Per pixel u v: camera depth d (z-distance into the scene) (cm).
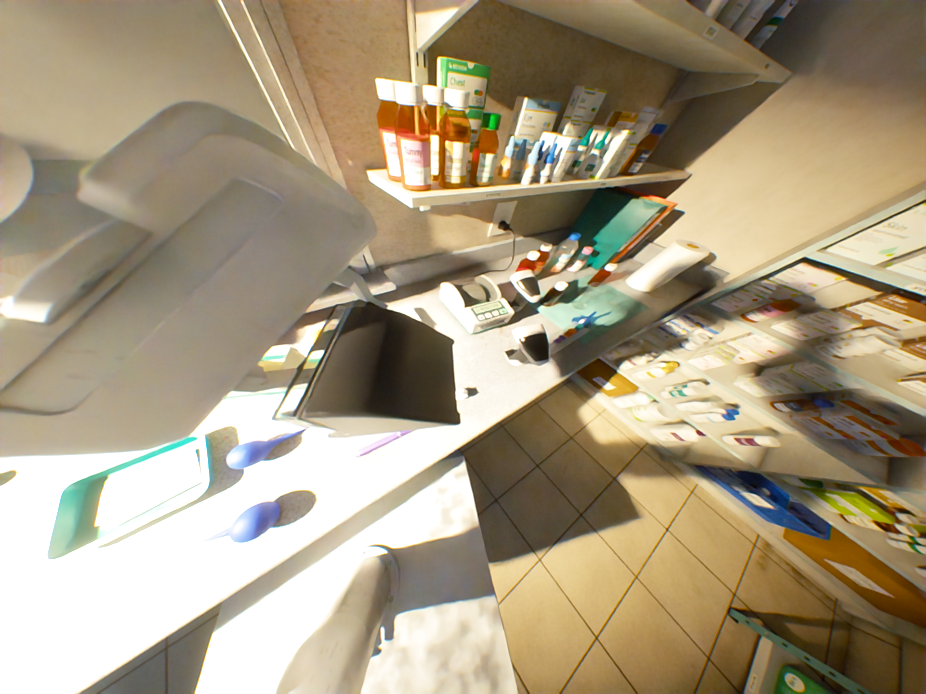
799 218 62.9
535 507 99.6
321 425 11.2
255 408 37.9
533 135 45.0
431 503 45.9
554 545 91.7
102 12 72.6
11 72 73.5
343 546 40.5
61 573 26.6
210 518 31.0
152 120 6.2
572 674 71.4
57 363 7.4
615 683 70.9
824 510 76.0
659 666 73.9
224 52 88.7
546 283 79.3
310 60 27.2
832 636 82.1
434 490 47.4
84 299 7.1
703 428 92.2
